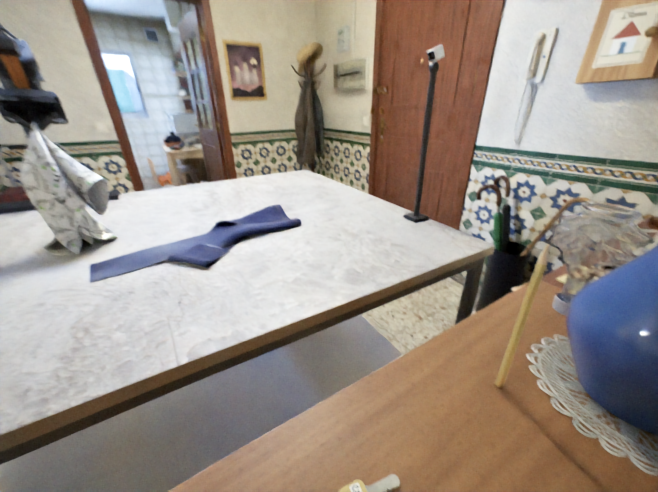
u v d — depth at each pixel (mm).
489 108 1689
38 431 373
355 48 2538
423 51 1976
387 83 2322
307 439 262
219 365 488
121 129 2448
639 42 1108
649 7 1068
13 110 682
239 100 2849
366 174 2831
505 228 1677
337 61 2797
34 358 457
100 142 2418
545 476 235
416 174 2291
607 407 278
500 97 1624
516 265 1581
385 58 2278
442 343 364
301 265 705
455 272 755
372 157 2669
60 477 882
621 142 1262
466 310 874
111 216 1047
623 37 1139
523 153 1591
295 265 706
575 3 1287
